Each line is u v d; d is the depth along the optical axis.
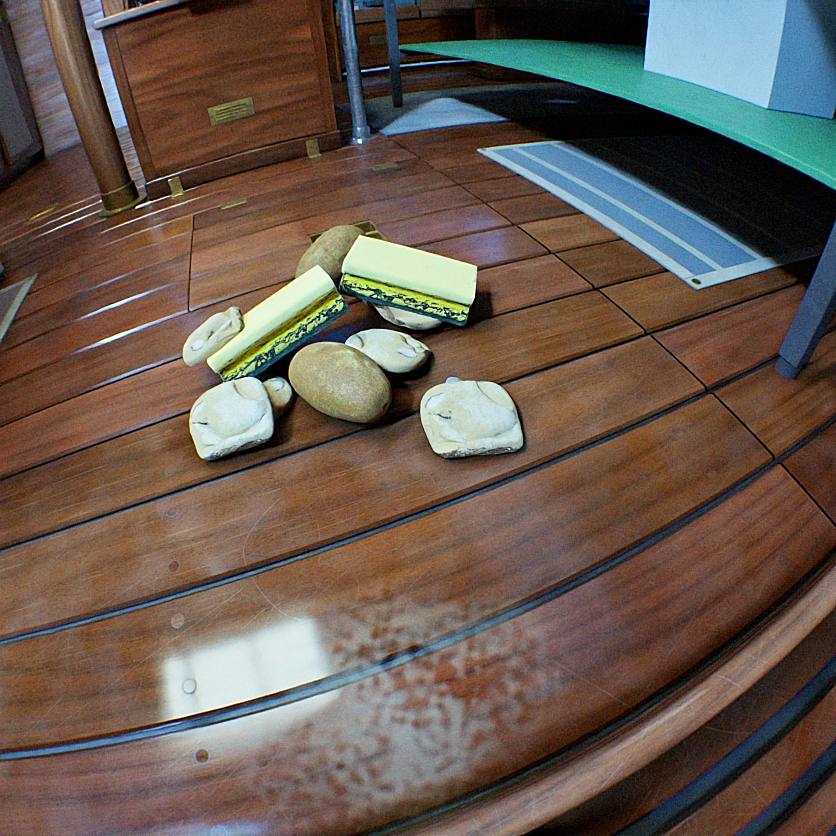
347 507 0.393
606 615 0.311
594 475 0.398
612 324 0.545
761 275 0.624
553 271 0.635
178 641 0.311
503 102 1.490
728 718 0.217
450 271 0.543
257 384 0.445
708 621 0.295
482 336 0.540
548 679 0.284
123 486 0.417
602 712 0.263
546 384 0.480
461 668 0.295
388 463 0.423
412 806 0.231
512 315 0.566
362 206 0.837
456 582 0.341
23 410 0.510
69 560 0.358
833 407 0.427
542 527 0.368
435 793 0.237
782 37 0.512
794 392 0.448
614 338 0.527
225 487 0.413
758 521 0.347
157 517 0.391
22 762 0.226
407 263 0.533
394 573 0.349
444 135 1.176
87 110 0.825
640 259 0.656
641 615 0.307
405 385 0.491
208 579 0.350
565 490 0.390
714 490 0.374
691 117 0.493
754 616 0.291
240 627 0.320
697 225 0.737
